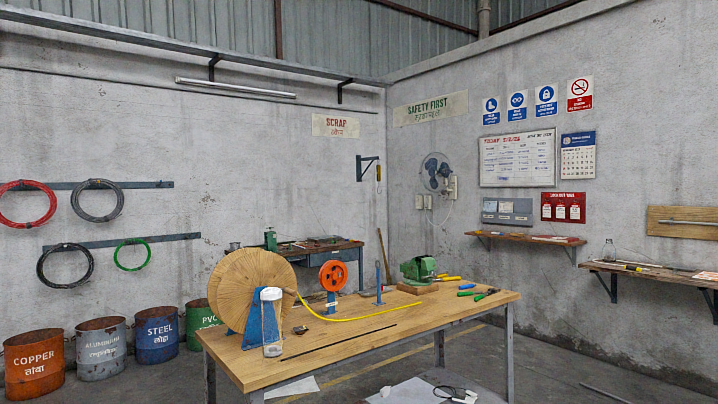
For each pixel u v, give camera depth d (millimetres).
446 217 4505
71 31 3125
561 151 3419
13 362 2849
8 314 3071
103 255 3411
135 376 3159
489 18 6733
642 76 2955
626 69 3034
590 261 3047
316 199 4657
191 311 3573
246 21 4365
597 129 3207
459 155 4317
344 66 5164
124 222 3494
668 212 2852
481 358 3327
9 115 3040
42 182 3161
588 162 3252
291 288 1683
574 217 3347
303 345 1555
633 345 3085
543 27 3472
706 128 2688
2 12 2803
